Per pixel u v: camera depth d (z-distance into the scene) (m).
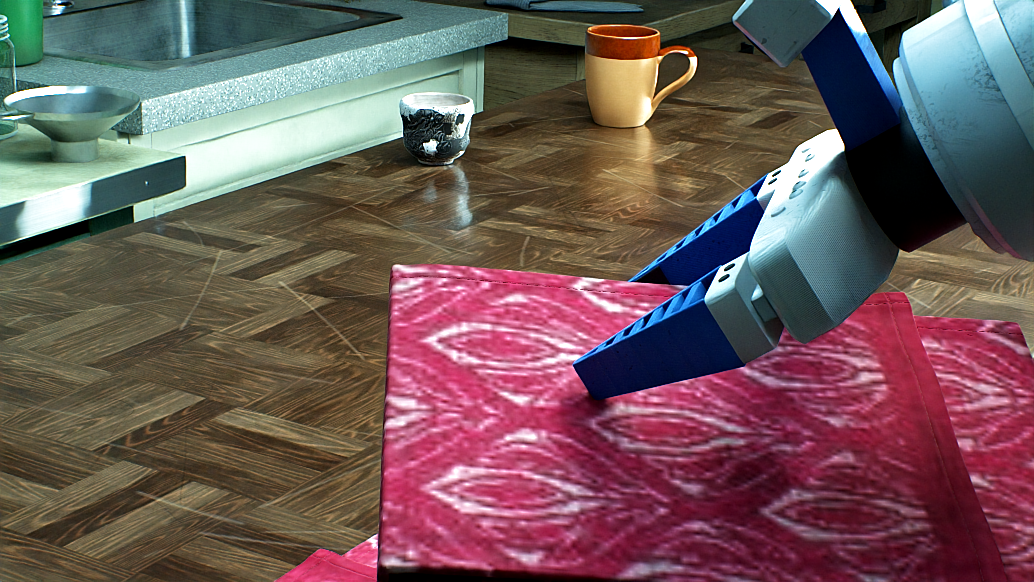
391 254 1.589
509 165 1.899
